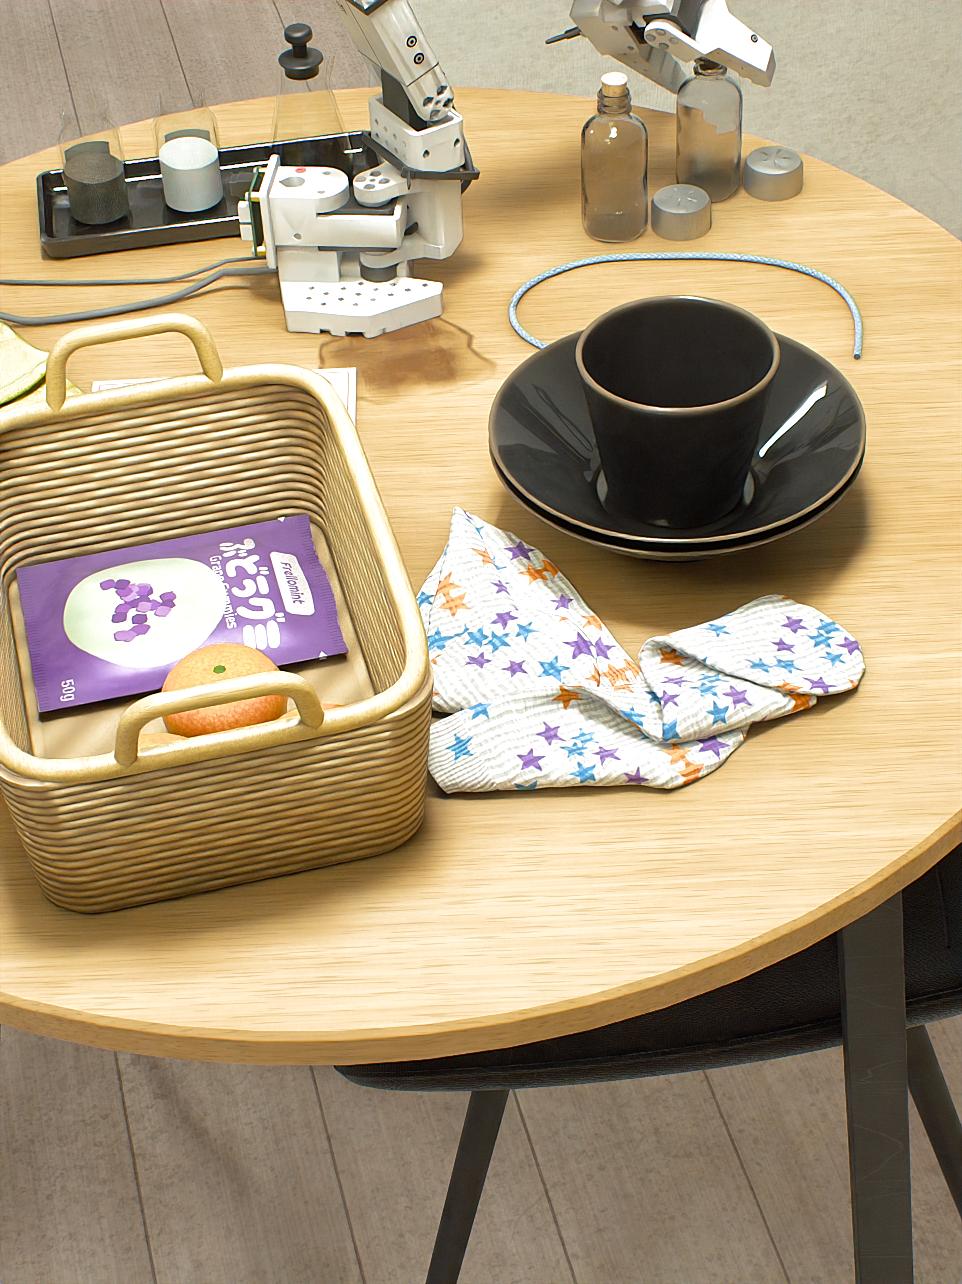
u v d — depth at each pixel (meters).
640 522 1.208
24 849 1.078
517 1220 1.767
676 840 1.065
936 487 1.244
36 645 1.162
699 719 1.093
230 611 1.164
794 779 1.090
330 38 3.151
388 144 1.349
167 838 1.017
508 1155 1.811
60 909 1.050
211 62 3.116
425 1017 0.996
